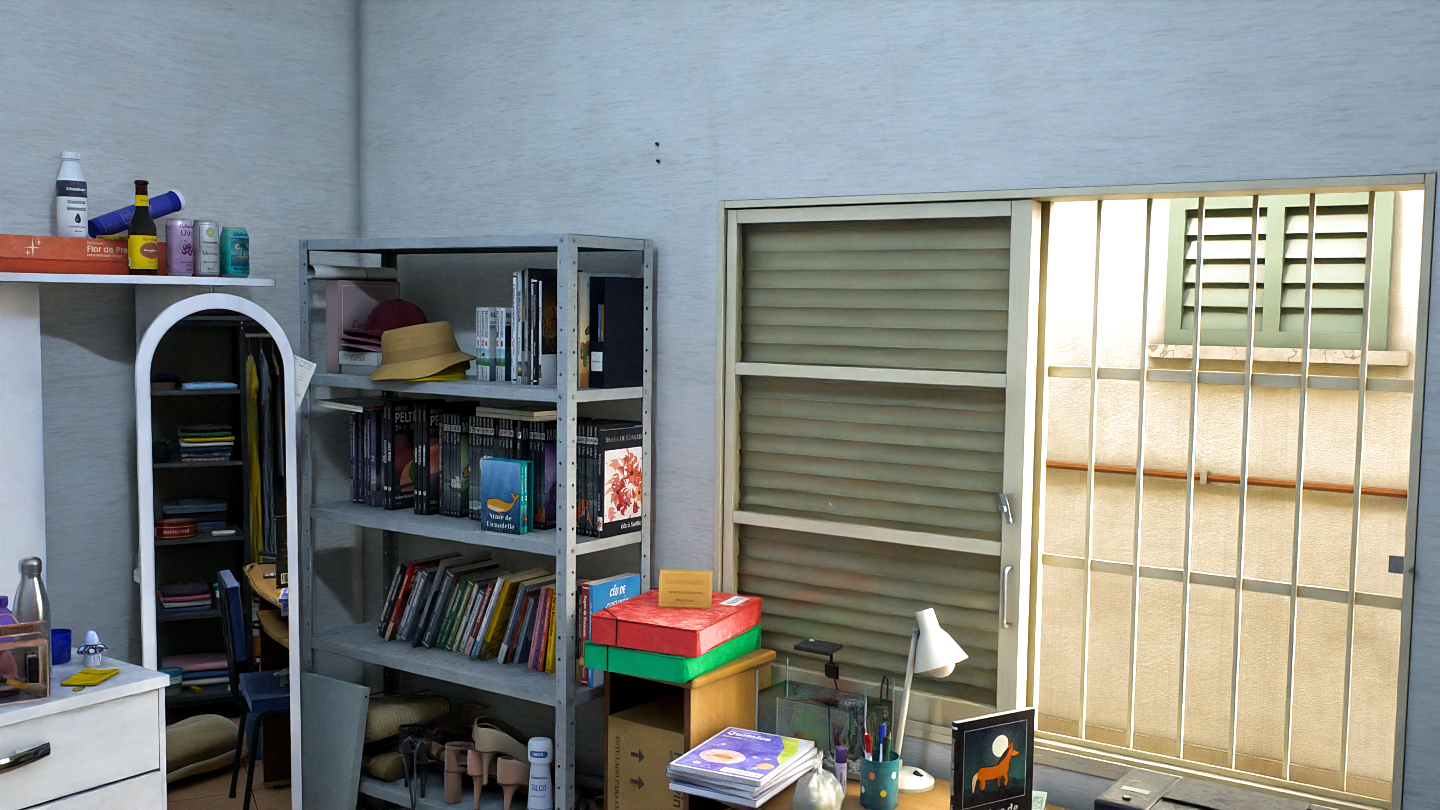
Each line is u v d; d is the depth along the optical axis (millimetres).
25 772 2695
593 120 3373
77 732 2778
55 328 3183
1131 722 2793
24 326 3071
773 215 3094
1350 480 4127
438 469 3466
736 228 3155
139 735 2891
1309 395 4180
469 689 3742
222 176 3520
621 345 3166
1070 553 4648
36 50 3111
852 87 2952
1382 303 4012
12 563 3080
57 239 3001
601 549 3147
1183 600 2717
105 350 3287
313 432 3800
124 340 3325
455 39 3630
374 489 3562
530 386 3160
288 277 3703
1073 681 4668
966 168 2810
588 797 3414
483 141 3593
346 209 3849
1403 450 4039
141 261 3071
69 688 2814
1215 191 2533
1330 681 4193
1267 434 4257
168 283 3052
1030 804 2540
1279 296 4175
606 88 3344
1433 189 2318
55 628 3225
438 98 3679
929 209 2870
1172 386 4417
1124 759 2724
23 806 2695
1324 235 4122
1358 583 4131
